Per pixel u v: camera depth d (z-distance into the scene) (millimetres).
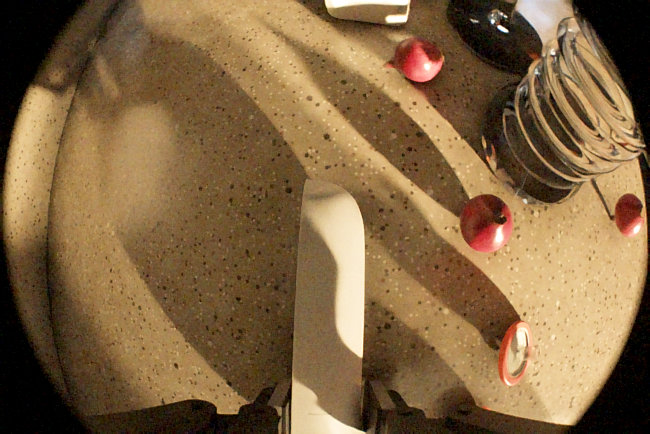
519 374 98
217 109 150
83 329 151
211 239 140
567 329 105
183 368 134
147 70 168
